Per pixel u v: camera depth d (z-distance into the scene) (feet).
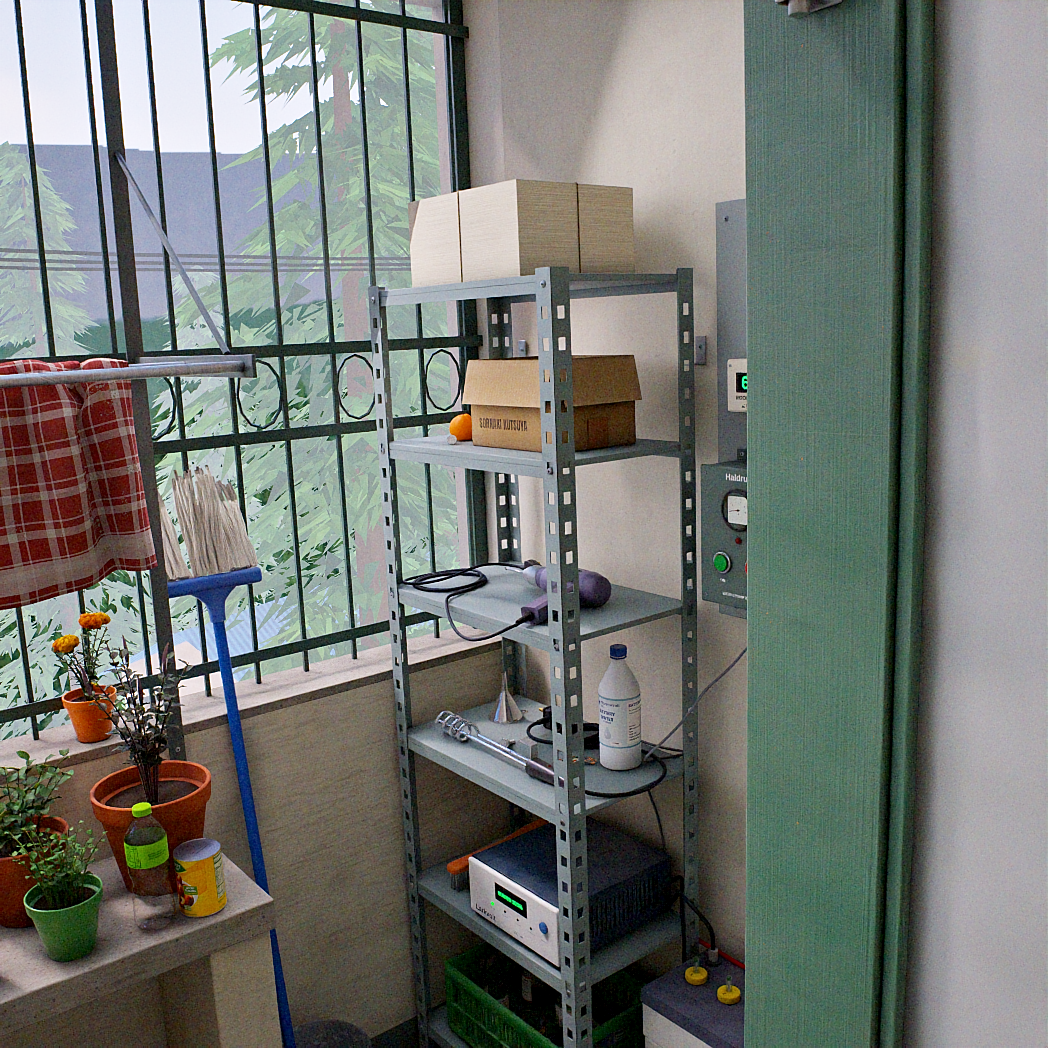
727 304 5.971
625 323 6.712
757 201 1.740
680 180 6.178
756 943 1.988
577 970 6.108
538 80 7.011
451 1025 7.522
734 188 5.879
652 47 6.190
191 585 6.397
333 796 7.133
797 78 1.634
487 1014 7.127
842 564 1.695
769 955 1.962
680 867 7.050
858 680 1.699
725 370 6.055
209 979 5.626
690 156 6.092
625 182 6.528
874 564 1.641
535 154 7.146
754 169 1.735
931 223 1.509
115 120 5.693
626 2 6.295
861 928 1.761
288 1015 6.605
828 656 1.746
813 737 1.798
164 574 6.182
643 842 7.311
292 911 7.031
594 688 7.486
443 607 6.639
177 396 6.516
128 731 5.581
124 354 6.261
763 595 1.853
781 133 1.677
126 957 5.159
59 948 5.070
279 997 6.584
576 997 6.131
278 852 6.912
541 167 7.118
